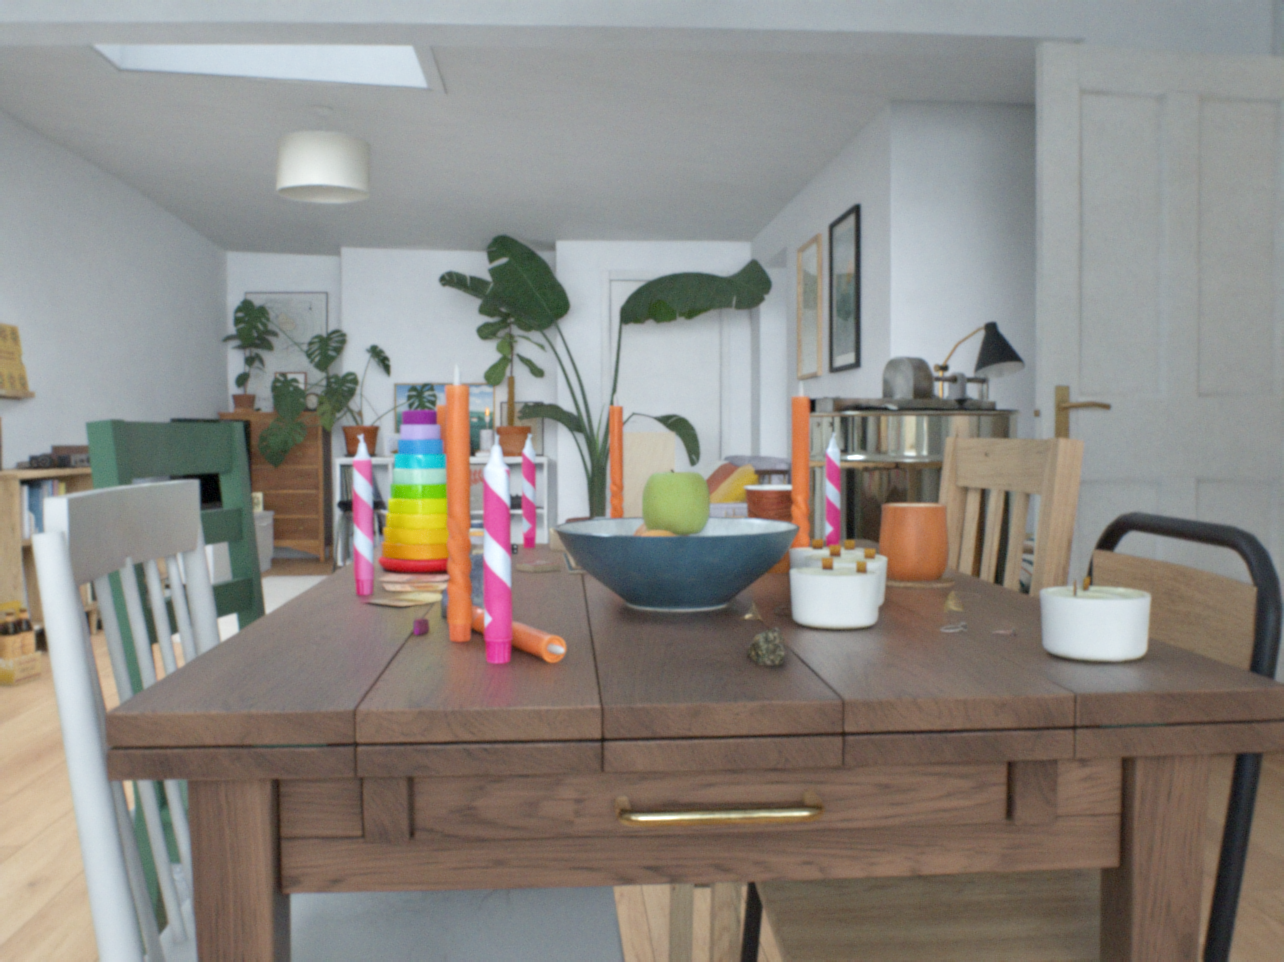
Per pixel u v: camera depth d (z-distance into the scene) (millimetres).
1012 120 4646
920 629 1097
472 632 1094
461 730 793
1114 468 3186
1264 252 3240
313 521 8371
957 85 4407
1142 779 874
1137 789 874
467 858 861
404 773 791
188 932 1084
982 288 4666
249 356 8393
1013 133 4648
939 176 4635
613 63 4142
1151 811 876
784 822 813
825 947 1052
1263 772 3086
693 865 873
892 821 859
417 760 791
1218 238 3218
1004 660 944
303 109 4837
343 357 8337
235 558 1810
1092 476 3177
